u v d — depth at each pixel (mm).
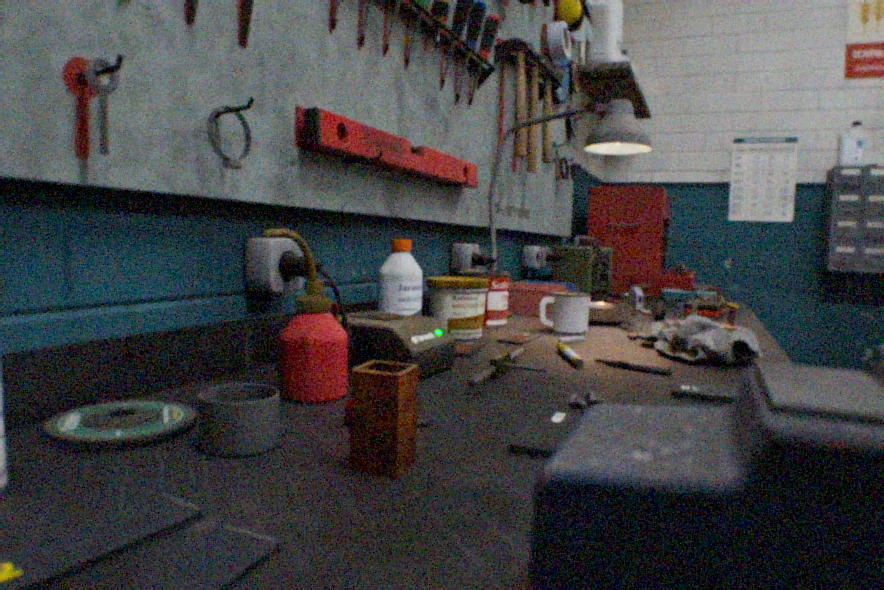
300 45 796
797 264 2908
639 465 208
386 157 955
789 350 2950
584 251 2056
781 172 2904
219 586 284
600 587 207
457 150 1309
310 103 826
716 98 3007
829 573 177
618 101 1302
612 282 2436
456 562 328
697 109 3048
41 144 492
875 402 193
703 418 263
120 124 560
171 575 291
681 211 3117
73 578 292
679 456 215
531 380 784
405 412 452
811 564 179
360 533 357
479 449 513
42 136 492
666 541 197
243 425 470
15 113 470
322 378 637
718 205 3042
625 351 1029
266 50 737
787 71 2865
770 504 183
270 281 761
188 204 685
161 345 653
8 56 460
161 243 656
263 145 746
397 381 436
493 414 621
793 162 2878
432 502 404
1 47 454
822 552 177
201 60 644
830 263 2663
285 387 641
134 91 571
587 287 2059
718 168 3028
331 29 855
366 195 979
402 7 1020
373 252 1078
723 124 3004
